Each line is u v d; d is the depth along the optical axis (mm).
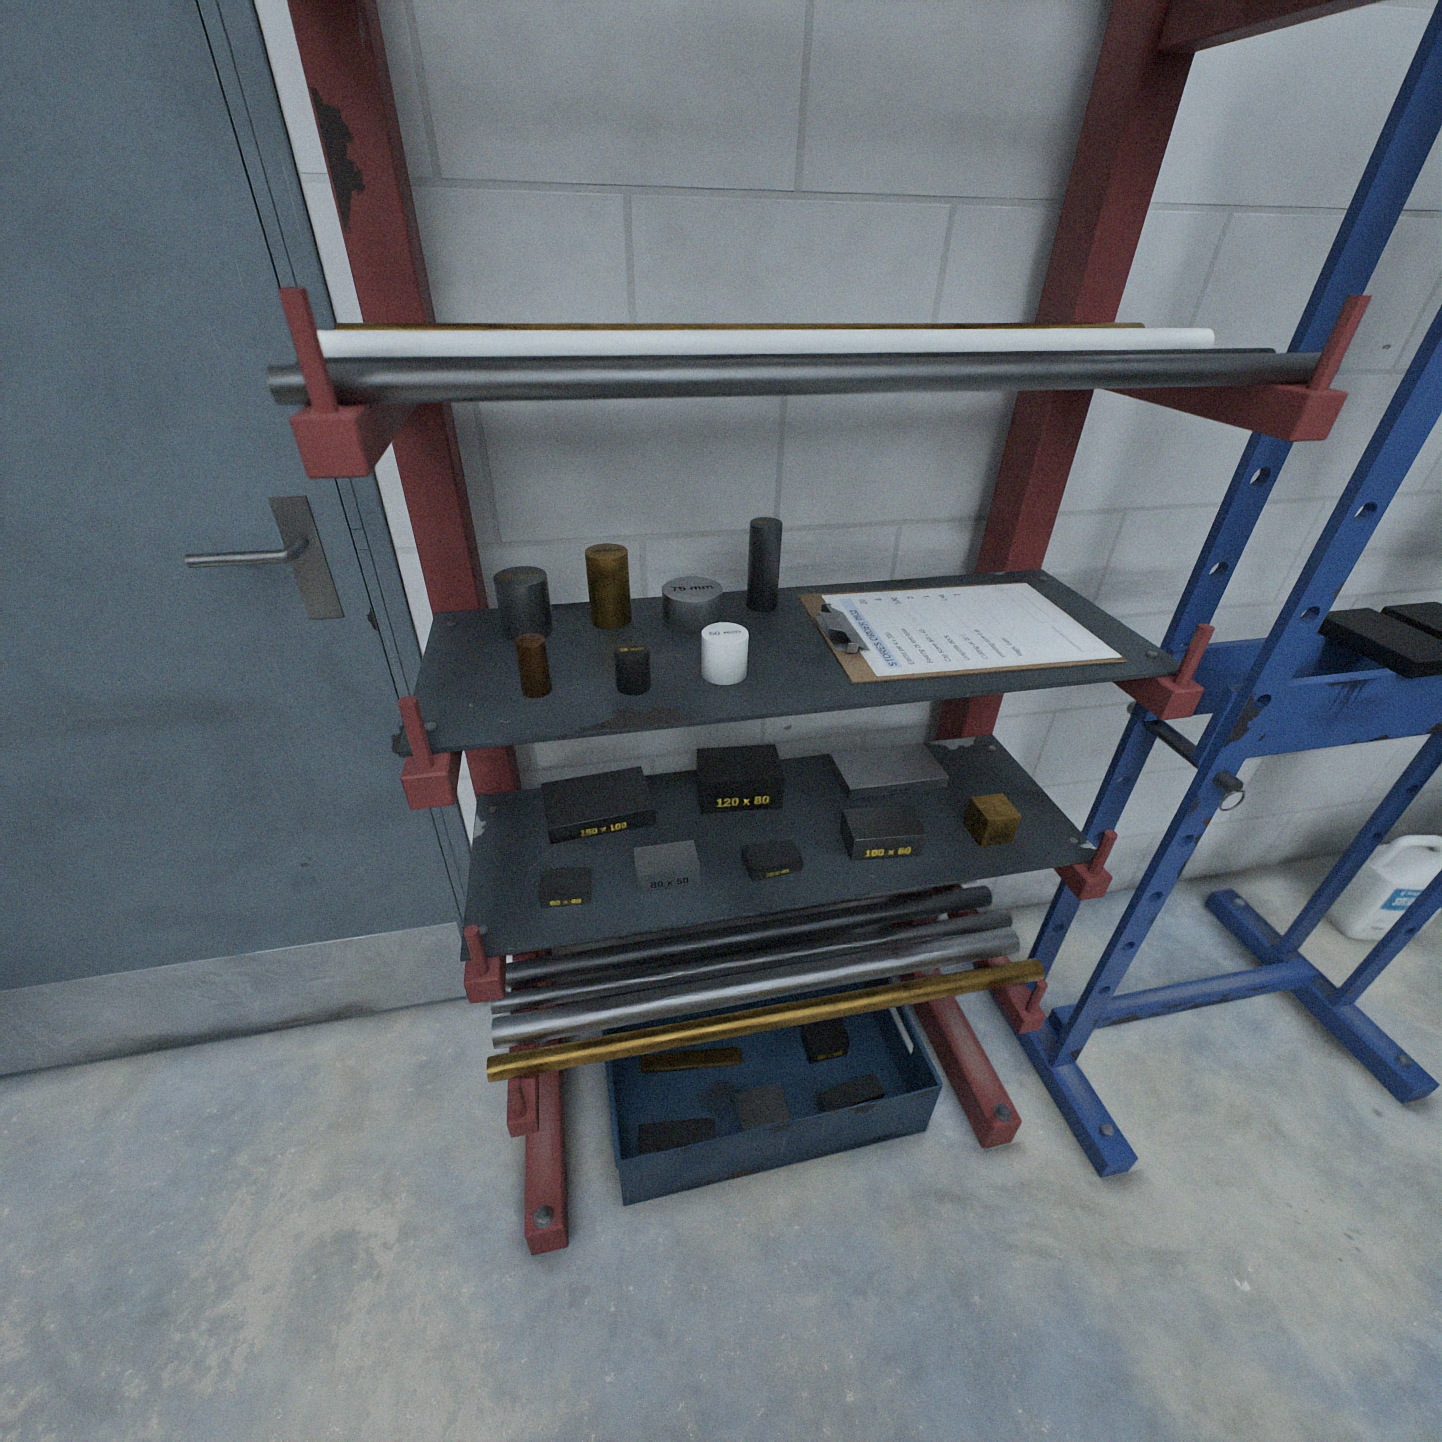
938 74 790
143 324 768
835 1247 1155
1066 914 1315
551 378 500
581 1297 1095
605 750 1216
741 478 999
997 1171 1254
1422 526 1319
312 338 442
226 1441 961
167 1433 967
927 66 784
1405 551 1346
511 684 745
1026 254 913
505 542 980
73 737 1008
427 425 768
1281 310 1027
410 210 697
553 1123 1230
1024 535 1004
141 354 782
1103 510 1154
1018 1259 1147
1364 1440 984
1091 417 1058
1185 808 988
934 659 800
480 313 825
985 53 789
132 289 750
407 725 607
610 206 795
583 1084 1367
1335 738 985
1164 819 1668
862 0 742
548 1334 1058
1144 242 935
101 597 912
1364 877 1642
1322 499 1235
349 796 1159
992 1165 1262
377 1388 1007
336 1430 971
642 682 726
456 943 1403
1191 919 1730
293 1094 1342
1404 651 932
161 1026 1361
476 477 925
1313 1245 1173
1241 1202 1223
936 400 995
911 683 762
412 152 735
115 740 1023
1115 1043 1459
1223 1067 1421
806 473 1015
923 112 807
